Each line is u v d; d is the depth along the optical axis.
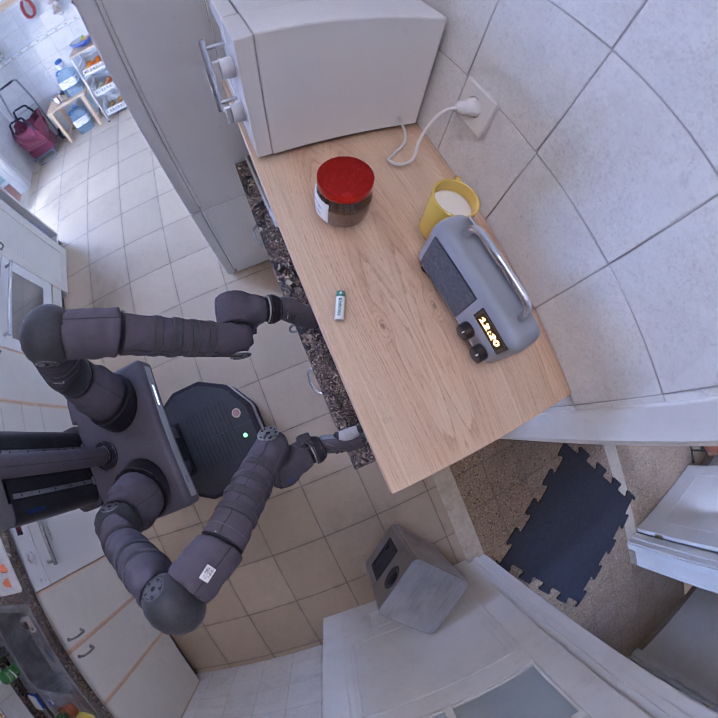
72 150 2.062
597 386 0.448
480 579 1.423
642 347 0.340
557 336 0.507
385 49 0.385
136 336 0.432
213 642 1.467
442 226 0.414
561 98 0.288
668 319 0.286
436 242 0.428
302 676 1.259
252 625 1.521
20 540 0.794
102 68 1.743
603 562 1.734
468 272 0.407
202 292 1.888
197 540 0.410
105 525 0.499
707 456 1.976
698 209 0.197
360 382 0.487
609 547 1.750
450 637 1.076
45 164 2.018
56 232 1.761
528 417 0.497
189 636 1.458
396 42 0.374
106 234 1.917
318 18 0.307
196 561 0.378
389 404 0.484
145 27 0.448
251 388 1.803
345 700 0.865
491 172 0.489
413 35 0.366
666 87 0.158
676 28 0.102
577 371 0.485
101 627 0.953
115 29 0.406
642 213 0.269
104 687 0.715
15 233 1.267
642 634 1.597
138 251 1.909
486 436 0.485
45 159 2.030
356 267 0.522
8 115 1.459
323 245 0.525
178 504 0.748
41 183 1.973
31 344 0.323
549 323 0.516
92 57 1.555
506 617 1.052
